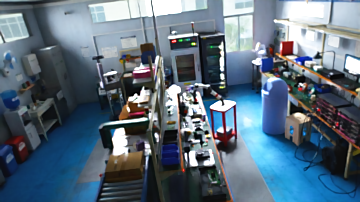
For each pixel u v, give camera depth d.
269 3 6.585
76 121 6.331
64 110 6.451
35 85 6.083
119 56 6.975
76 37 6.733
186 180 2.674
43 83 6.392
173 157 2.233
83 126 6.009
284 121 4.605
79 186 3.971
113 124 3.170
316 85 4.730
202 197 2.380
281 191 3.377
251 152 4.262
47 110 6.085
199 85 4.364
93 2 6.414
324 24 4.376
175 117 3.146
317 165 3.767
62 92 6.505
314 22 4.725
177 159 2.239
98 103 7.345
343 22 4.064
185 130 2.872
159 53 4.795
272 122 4.599
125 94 6.780
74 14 6.508
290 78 5.279
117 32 6.696
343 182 3.394
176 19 6.652
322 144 4.233
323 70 4.267
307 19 5.135
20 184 4.200
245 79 7.378
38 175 4.377
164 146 2.437
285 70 5.717
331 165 3.577
